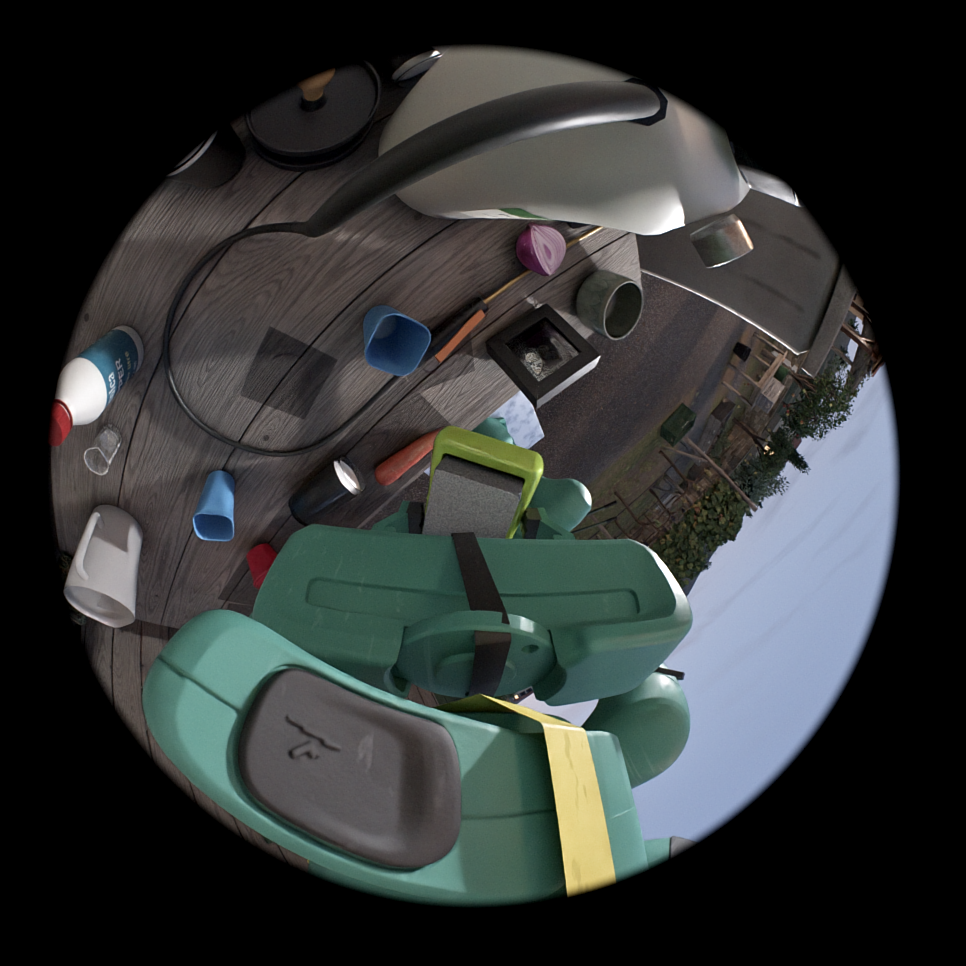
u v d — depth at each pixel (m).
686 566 3.237
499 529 0.161
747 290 0.423
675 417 3.411
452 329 0.357
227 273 0.185
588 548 0.135
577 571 0.120
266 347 0.271
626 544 0.138
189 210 0.107
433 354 0.373
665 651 0.080
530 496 0.170
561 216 0.124
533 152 0.070
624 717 0.171
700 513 3.329
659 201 0.071
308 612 0.088
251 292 0.217
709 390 3.527
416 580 0.111
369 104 0.098
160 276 0.133
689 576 3.206
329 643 0.079
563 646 0.083
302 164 0.139
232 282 0.195
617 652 0.076
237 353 0.253
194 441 0.283
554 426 2.177
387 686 0.084
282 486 0.423
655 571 0.115
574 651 0.079
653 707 0.167
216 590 0.493
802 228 0.159
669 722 0.151
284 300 0.246
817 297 0.233
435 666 0.089
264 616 0.081
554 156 0.066
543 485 0.629
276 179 0.141
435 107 0.071
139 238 0.085
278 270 0.218
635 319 0.424
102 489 0.201
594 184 0.075
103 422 0.165
